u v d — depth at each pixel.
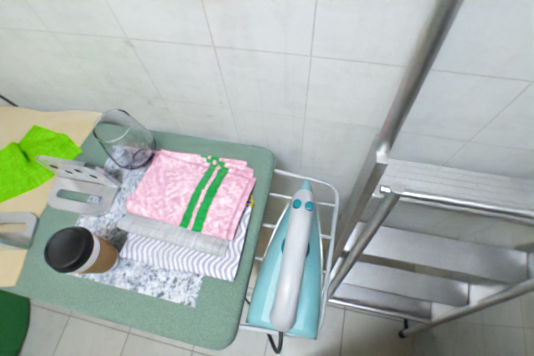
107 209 0.510
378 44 0.373
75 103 0.691
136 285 0.459
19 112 0.636
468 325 0.825
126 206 0.483
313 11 0.352
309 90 0.480
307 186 0.474
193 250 0.461
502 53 0.345
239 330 1.203
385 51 0.380
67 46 0.508
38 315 1.280
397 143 0.559
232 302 0.440
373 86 0.441
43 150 0.585
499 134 0.473
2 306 1.152
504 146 0.497
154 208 0.471
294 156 0.696
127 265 0.474
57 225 0.514
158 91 0.574
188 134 0.711
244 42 0.418
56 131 0.605
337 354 1.141
